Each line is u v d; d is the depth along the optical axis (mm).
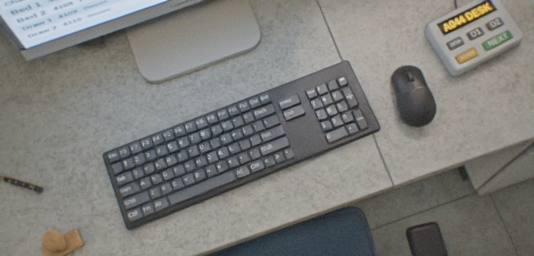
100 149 1104
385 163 1096
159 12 1068
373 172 1089
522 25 1177
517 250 1792
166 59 1144
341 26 1177
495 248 1794
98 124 1118
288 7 1190
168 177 1068
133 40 1156
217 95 1135
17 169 1093
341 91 1122
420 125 1093
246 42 1154
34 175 1089
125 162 1077
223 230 1059
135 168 1079
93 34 1054
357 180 1085
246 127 1096
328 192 1079
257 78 1145
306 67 1151
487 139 1107
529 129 1113
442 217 1822
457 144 1105
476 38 1137
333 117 1107
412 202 1836
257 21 1181
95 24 1032
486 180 1695
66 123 1119
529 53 1159
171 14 1172
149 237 1055
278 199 1075
